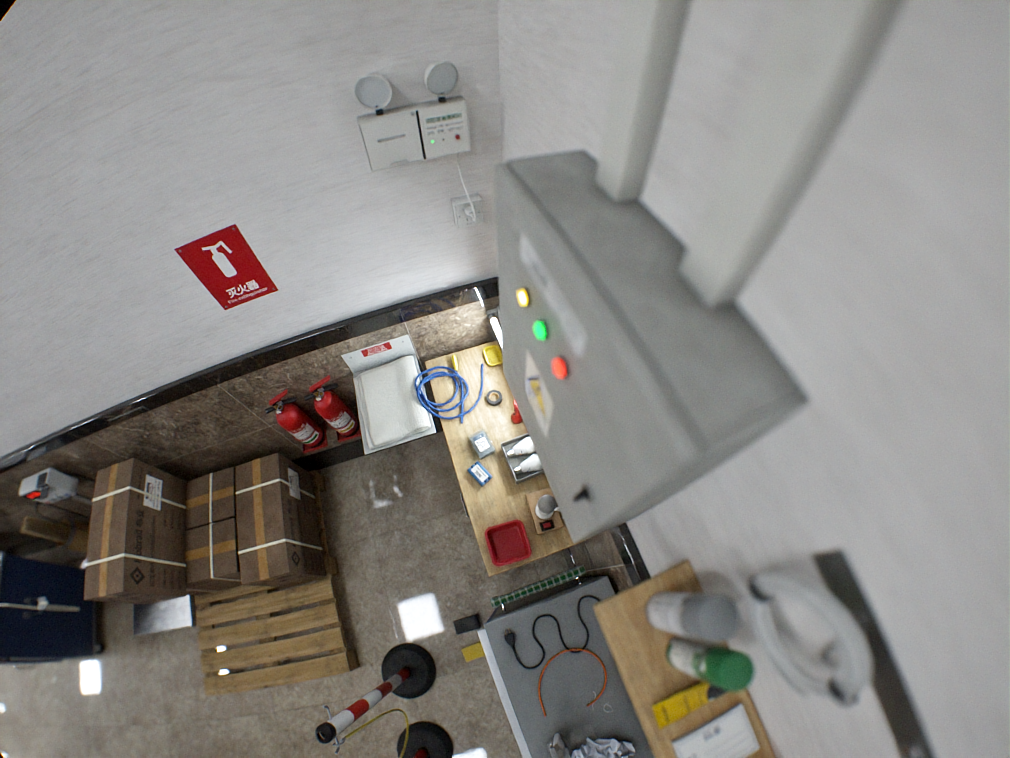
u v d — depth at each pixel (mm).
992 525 138
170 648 1410
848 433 252
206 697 1305
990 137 96
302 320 1133
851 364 236
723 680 345
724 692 447
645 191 426
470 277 1264
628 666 502
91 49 329
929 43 101
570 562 1662
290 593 1548
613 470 416
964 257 134
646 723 451
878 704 225
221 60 476
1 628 783
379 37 568
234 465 1658
